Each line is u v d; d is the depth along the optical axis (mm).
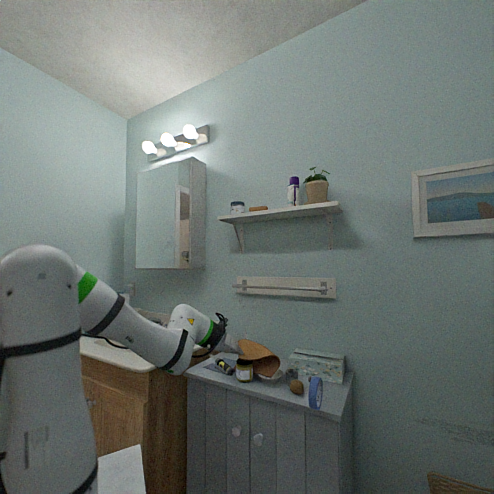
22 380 375
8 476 371
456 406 878
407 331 959
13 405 379
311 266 1160
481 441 842
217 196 1455
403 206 982
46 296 386
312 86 1190
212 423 989
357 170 1073
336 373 949
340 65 1127
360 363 1038
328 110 1146
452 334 891
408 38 996
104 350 1156
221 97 1469
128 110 1822
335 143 1125
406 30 1001
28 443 371
